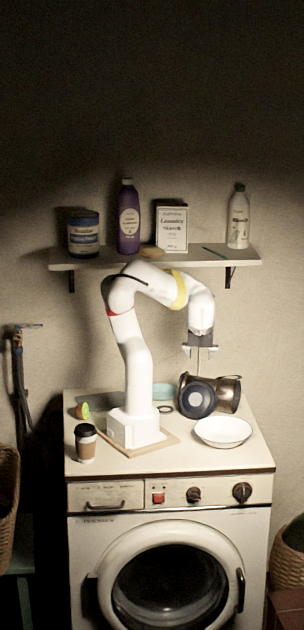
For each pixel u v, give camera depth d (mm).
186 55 2778
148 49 2761
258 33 2774
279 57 2807
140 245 2966
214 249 2929
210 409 2807
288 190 2964
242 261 2825
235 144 2893
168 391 3020
